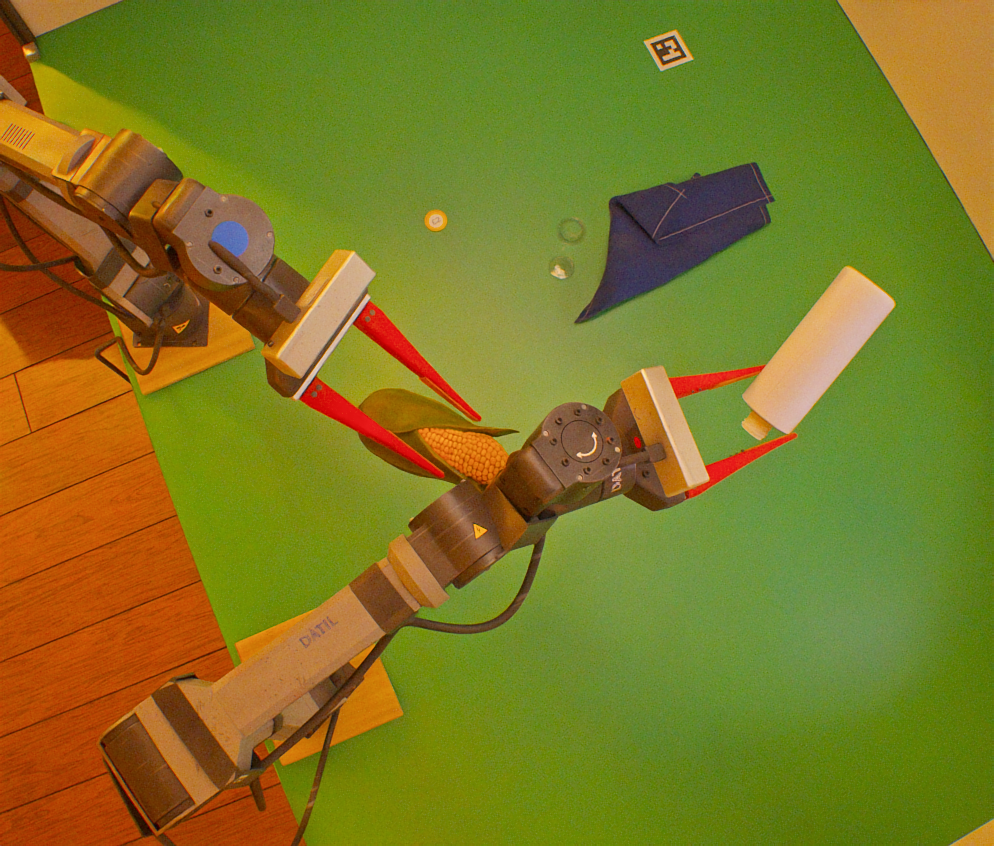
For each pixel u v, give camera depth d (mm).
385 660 1054
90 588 1753
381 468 1103
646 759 1032
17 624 1735
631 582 1076
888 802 1021
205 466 1101
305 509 1091
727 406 1124
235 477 1098
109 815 1658
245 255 584
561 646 1059
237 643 1047
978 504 1100
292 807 1016
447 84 1217
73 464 1806
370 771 1026
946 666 1056
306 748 1022
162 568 1764
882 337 1146
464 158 1193
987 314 1155
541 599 1071
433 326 1142
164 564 1765
